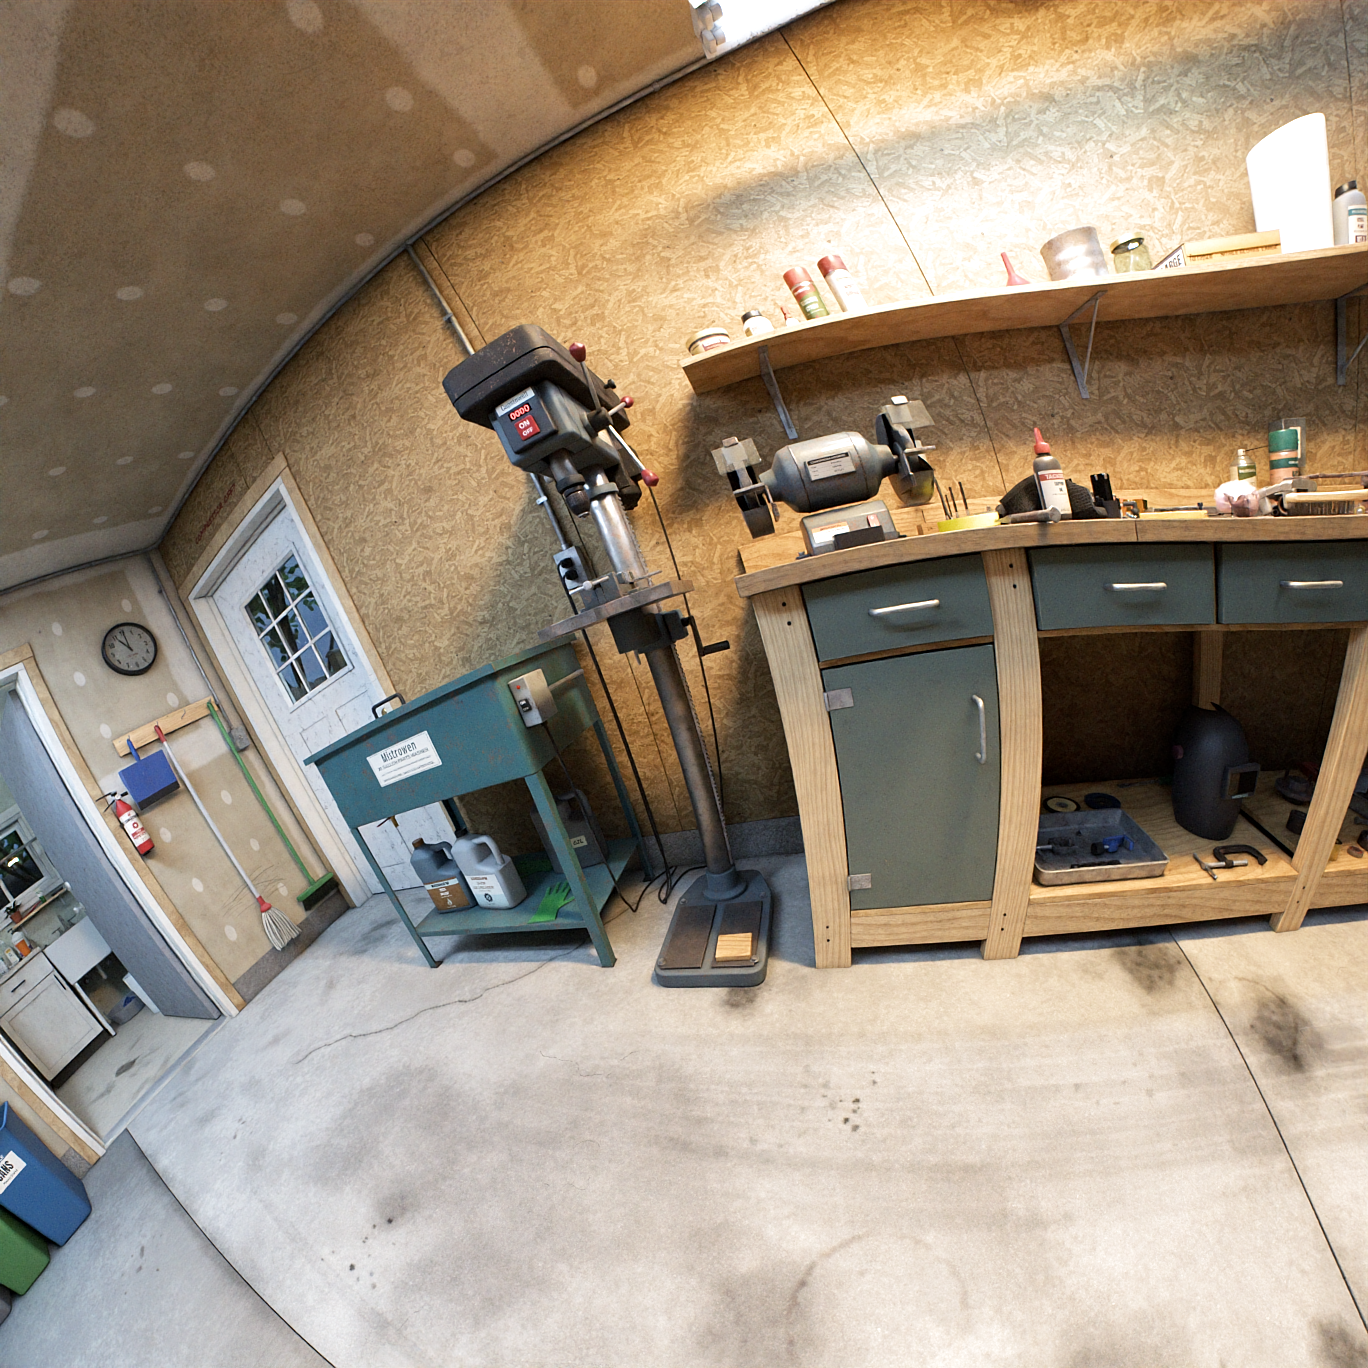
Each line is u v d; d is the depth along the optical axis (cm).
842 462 55.1
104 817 179.2
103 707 176.3
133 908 202.9
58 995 267.4
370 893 296.1
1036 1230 40.9
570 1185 89.6
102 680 174.3
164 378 81.9
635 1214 78.9
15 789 196.5
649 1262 70.1
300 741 245.1
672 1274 66.7
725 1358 51.7
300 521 151.3
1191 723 43.4
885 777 76.7
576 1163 93.6
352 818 157.2
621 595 82.7
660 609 104.6
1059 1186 43.1
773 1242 63.8
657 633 101.3
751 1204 71.1
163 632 197.8
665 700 116.2
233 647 220.6
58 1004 266.7
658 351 77.8
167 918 204.5
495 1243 84.0
